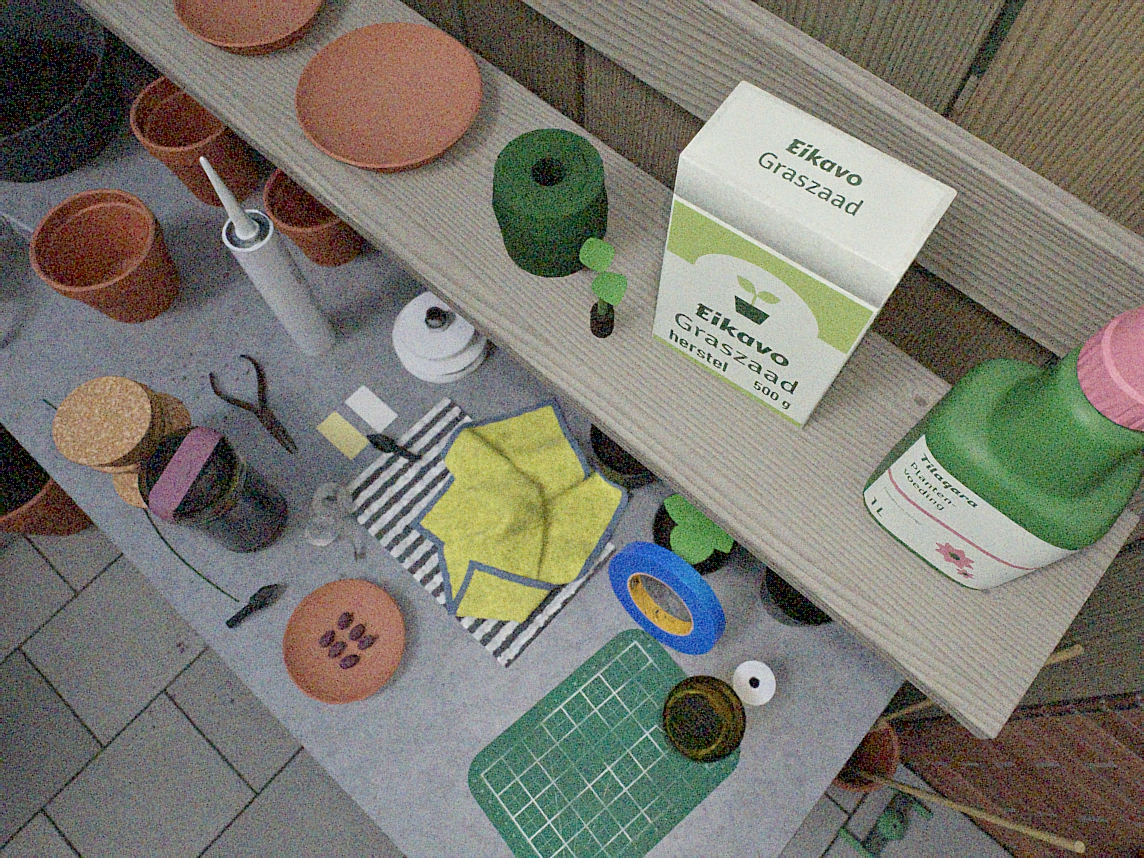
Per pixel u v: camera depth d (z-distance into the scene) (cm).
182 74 68.4
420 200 63.5
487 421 95.0
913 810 160.2
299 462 93.9
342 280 102.9
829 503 54.3
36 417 96.2
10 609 175.8
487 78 68.1
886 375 57.8
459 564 88.1
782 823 79.8
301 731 83.2
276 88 67.8
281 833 159.4
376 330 100.2
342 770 81.8
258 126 66.3
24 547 180.8
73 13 109.8
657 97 67.6
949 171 44.9
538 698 84.3
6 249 104.9
